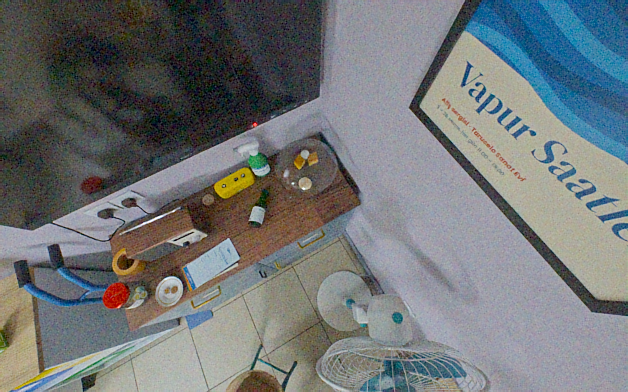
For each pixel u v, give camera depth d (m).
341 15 0.612
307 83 0.759
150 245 0.847
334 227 1.240
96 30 0.405
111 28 0.413
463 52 0.365
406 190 0.729
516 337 0.589
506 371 0.702
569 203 0.332
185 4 0.436
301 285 1.706
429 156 0.564
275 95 0.734
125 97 0.520
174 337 1.617
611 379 0.414
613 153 0.268
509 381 0.713
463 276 0.671
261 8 0.506
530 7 0.273
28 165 0.539
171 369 1.552
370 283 1.693
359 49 0.612
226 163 1.035
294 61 0.663
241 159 1.065
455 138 0.455
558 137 0.307
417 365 1.323
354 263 1.747
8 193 0.571
